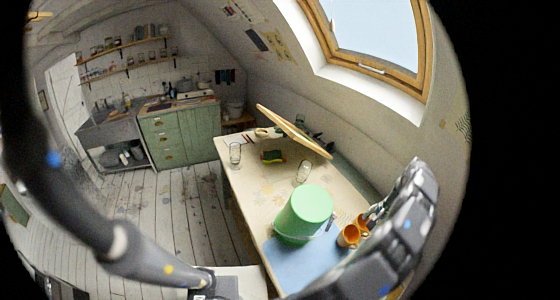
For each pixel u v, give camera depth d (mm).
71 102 1767
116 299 458
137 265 60
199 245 1137
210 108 1659
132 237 76
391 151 459
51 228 500
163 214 1399
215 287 255
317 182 676
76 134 1202
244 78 2184
